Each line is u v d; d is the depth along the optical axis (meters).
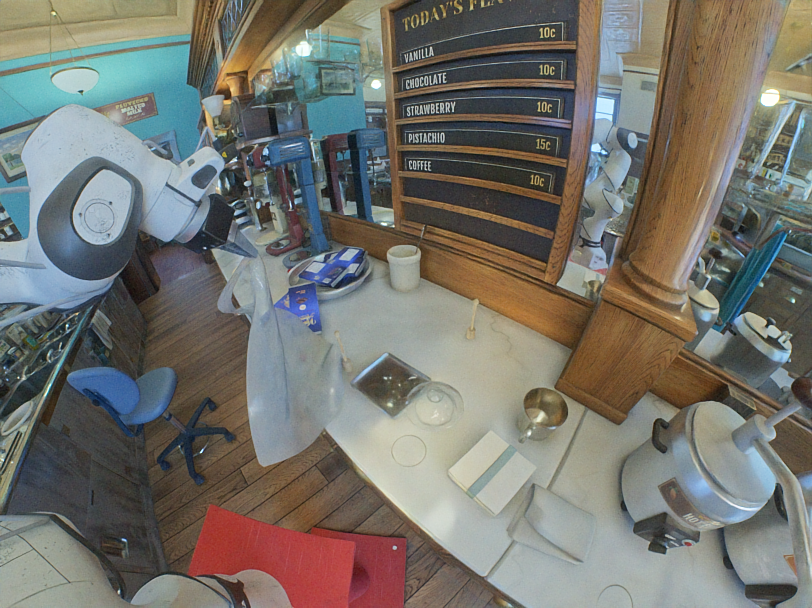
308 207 0.874
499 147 0.430
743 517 0.099
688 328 0.226
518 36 0.266
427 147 0.538
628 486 0.256
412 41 0.397
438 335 0.615
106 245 0.117
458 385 0.498
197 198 0.218
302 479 1.119
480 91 0.389
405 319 0.668
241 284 0.883
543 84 0.294
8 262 0.056
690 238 0.203
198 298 2.630
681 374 0.342
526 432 0.348
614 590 0.167
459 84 0.393
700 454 0.157
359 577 0.636
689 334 0.226
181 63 1.692
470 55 0.338
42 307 0.082
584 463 0.336
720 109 0.108
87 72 0.750
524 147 0.395
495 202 0.514
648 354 0.292
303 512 0.979
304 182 0.813
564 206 0.394
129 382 0.693
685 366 0.331
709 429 0.169
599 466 0.325
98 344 1.080
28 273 0.088
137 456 0.974
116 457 0.777
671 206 0.209
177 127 2.154
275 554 0.314
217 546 0.301
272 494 1.036
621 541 0.218
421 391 0.482
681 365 0.338
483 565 0.242
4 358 0.561
